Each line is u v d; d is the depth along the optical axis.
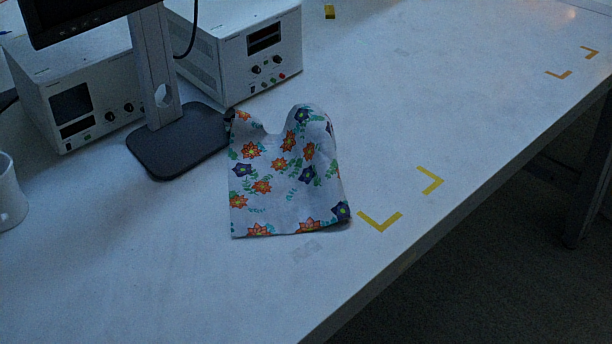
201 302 0.843
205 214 0.995
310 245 0.921
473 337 1.600
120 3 0.891
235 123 1.118
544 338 1.583
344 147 1.124
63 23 0.838
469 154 1.081
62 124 1.123
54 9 0.824
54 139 1.128
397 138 1.137
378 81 1.318
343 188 1.027
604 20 1.491
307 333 0.789
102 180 1.090
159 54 1.123
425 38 1.475
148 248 0.939
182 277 0.884
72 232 0.981
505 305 1.678
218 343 0.785
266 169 1.081
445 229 0.995
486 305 1.683
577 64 1.321
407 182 1.029
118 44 1.177
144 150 1.138
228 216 0.987
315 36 1.526
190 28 1.246
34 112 1.196
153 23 1.085
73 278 0.897
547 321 1.626
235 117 1.122
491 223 1.947
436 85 1.287
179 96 1.202
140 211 1.012
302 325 0.800
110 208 1.024
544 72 1.302
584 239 1.863
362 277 0.861
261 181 1.051
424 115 1.195
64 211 1.026
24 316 0.844
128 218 1.000
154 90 1.148
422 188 1.013
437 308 1.685
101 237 0.966
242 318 0.816
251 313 0.822
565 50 1.377
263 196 1.012
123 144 1.181
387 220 0.955
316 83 1.329
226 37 1.168
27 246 0.960
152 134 1.182
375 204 0.988
